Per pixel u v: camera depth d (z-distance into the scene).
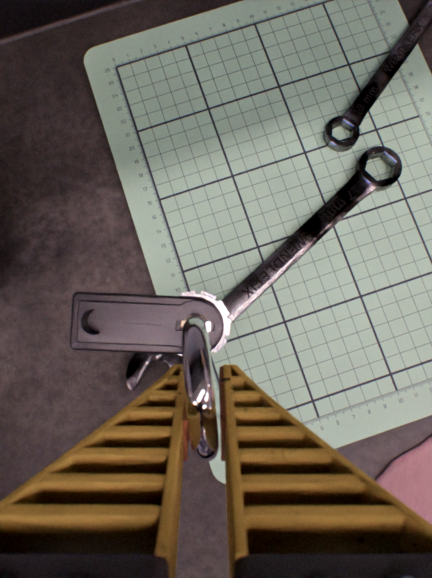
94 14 0.308
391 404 0.262
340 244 0.277
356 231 0.278
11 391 0.271
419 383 0.264
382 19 0.300
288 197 0.283
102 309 0.133
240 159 0.287
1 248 0.284
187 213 0.282
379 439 0.262
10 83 0.302
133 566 0.066
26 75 0.303
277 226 0.280
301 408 0.263
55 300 0.279
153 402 0.114
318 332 0.269
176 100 0.294
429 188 0.282
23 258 0.283
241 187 0.284
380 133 0.288
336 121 0.281
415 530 0.075
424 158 0.285
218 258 0.278
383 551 0.079
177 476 0.087
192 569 0.253
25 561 0.066
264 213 0.281
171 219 0.282
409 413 0.261
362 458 0.261
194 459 0.262
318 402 0.263
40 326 0.276
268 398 0.112
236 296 0.267
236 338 0.270
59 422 0.267
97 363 0.272
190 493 0.260
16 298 0.279
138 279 0.279
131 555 0.067
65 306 0.278
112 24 0.307
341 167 0.285
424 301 0.271
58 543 0.078
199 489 0.260
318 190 0.283
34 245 0.284
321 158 0.286
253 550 0.079
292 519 0.076
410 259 0.275
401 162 0.274
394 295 0.272
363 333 0.269
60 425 0.267
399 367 0.265
